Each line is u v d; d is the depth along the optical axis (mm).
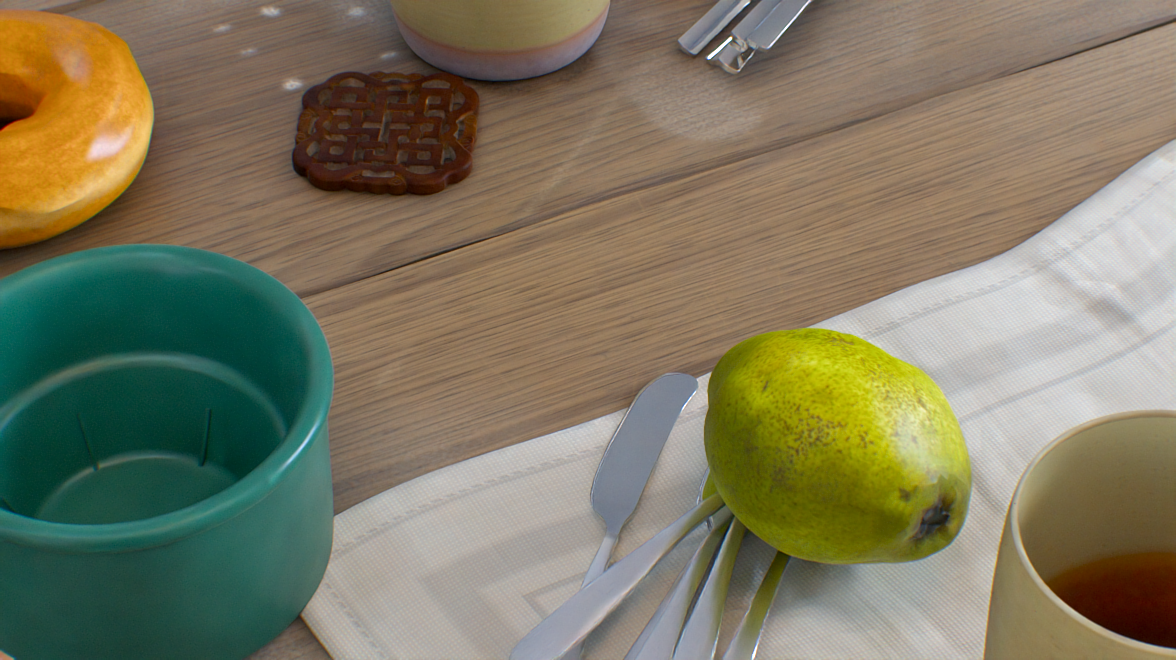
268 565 714
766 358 730
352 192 879
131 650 709
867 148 896
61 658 714
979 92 919
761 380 724
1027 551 666
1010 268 848
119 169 855
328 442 738
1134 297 839
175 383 774
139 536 679
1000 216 869
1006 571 626
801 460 708
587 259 854
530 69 917
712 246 859
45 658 716
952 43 940
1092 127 904
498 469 783
